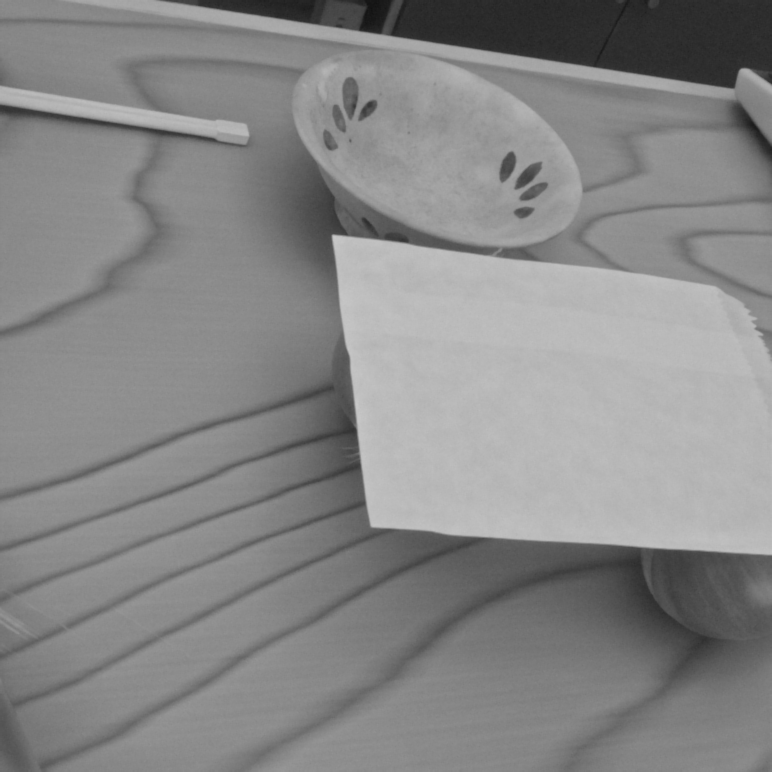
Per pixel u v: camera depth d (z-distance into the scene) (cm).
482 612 43.7
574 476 39.5
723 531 40.0
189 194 54.9
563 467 39.6
